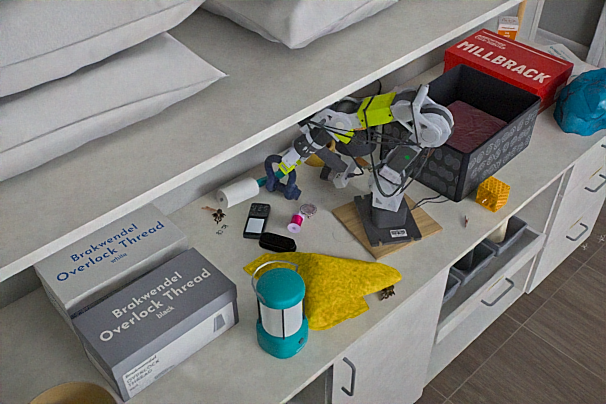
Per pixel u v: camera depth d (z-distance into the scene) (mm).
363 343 1457
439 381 2150
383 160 1536
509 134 1699
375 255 1531
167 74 771
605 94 1819
